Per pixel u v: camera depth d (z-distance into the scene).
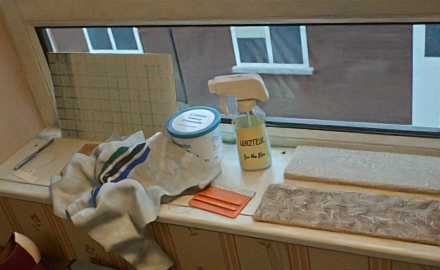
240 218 0.907
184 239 1.013
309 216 0.866
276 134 1.058
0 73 1.173
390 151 0.975
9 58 1.192
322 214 0.865
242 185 0.981
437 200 0.862
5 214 1.213
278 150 1.055
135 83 1.118
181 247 1.030
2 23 1.167
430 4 0.809
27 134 1.257
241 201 0.937
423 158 0.933
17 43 1.193
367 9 0.850
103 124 1.195
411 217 0.826
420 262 0.781
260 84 0.927
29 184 1.108
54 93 1.245
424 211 0.832
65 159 1.164
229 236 0.959
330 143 1.016
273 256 0.943
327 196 0.900
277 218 0.876
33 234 1.213
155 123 1.127
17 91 1.220
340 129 1.008
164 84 1.089
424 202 0.848
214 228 0.915
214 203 0.939
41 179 1.114
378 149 0.982
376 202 0.867
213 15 0.964
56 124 1.292
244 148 0.984
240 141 0.979
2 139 1.192
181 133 1.002
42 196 1.066
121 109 1.160
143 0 1.004
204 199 0.954
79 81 1.182
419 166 0.917
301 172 0.960
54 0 1.086
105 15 1.057
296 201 0.903
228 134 1.102
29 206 1.157
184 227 0.994
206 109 1.065
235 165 1.037
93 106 1.182
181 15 0.989
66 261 1.198
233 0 0.932
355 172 0.934
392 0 0.828
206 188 0.985
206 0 0.952
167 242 1.039
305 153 1.008
